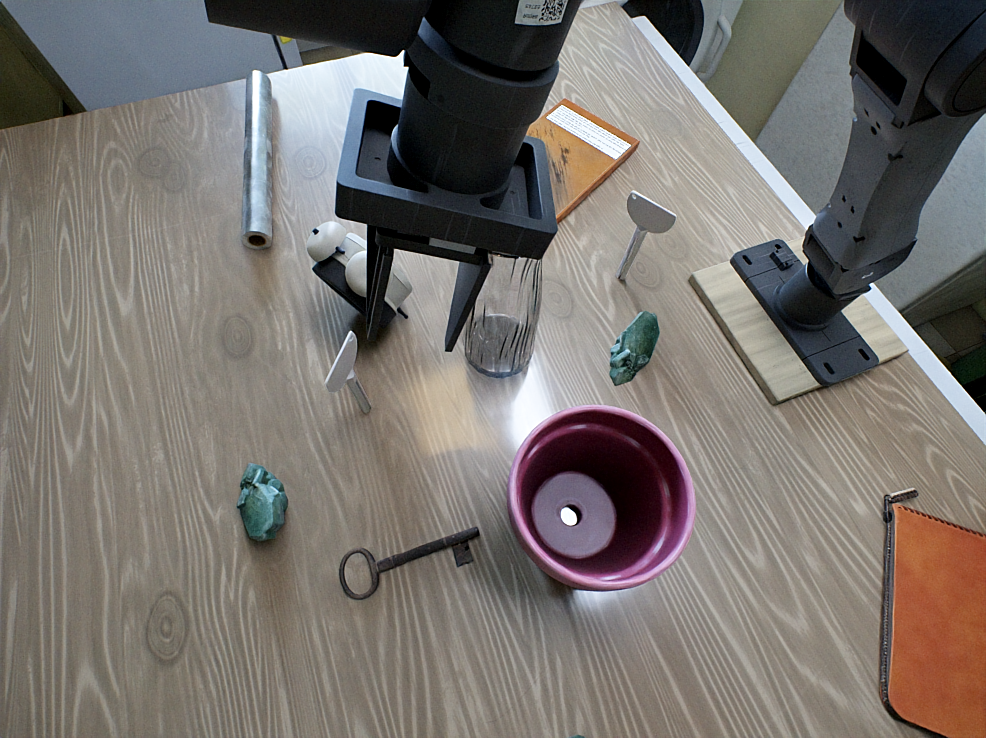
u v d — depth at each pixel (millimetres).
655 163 690
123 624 433
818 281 514
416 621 440
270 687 416
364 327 567
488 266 239
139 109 712
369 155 233
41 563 453
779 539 477
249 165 625
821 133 1085
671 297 594
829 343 543
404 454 504
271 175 644
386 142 242
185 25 933
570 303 587
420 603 446
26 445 499
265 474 478
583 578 340
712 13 1127
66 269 592
